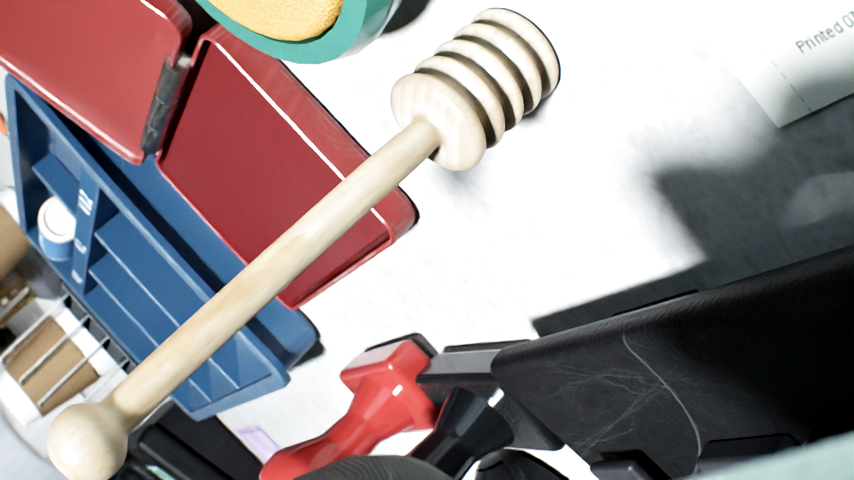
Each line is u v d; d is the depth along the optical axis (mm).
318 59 184
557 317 235
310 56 185
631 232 191
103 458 126
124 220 424
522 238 221
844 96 129
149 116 284
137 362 593
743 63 139
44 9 266
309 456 290
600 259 205
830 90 130
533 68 165
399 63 205
